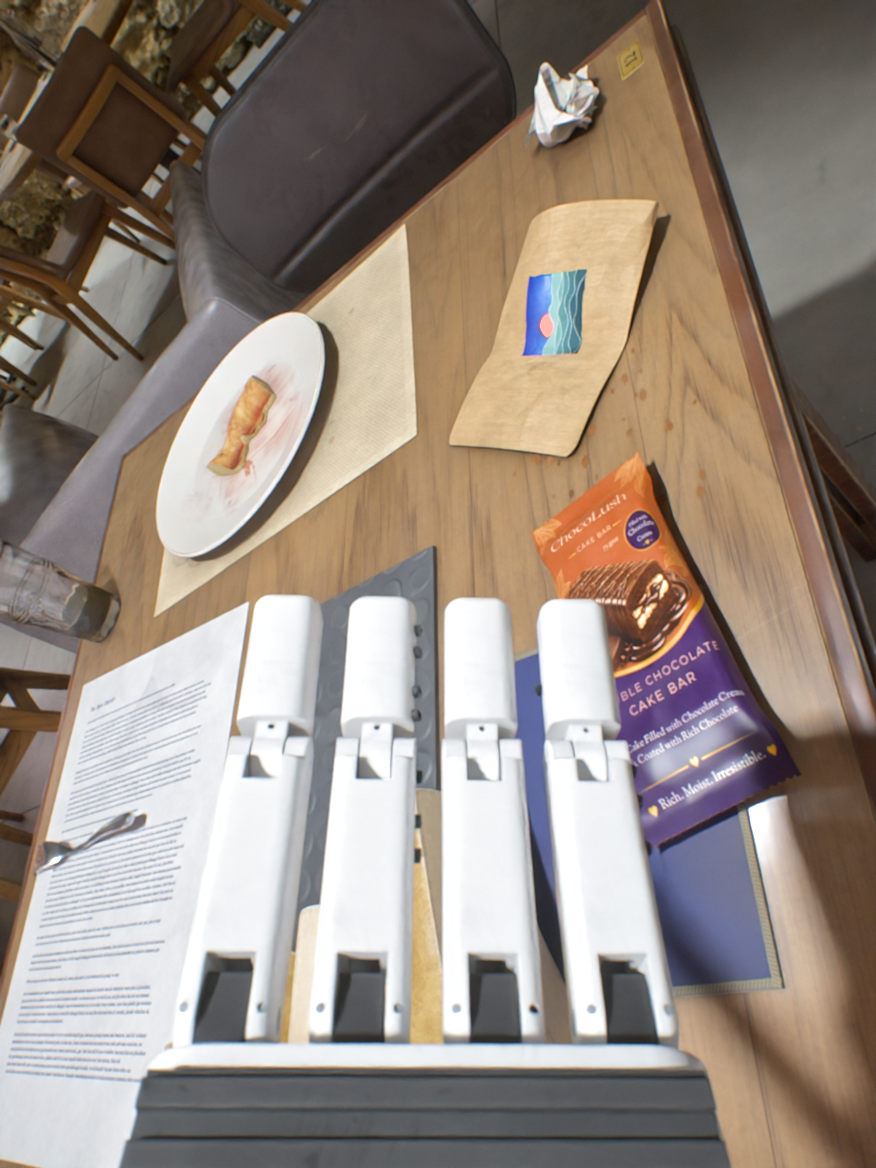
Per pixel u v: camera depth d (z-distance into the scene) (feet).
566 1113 0.342
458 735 0.538
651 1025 0.403
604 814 0.476
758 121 5.271
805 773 1.151
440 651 1.753
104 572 3.240
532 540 1.690
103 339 14.135
